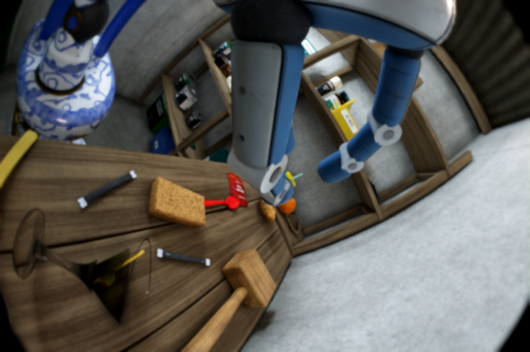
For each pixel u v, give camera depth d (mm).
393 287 222
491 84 252
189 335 170
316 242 644
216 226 370
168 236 249
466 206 238
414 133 595
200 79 1327
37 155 90
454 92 576
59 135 204
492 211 137
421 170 651
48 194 97
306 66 701
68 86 195
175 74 1226
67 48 128
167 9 666
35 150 87
